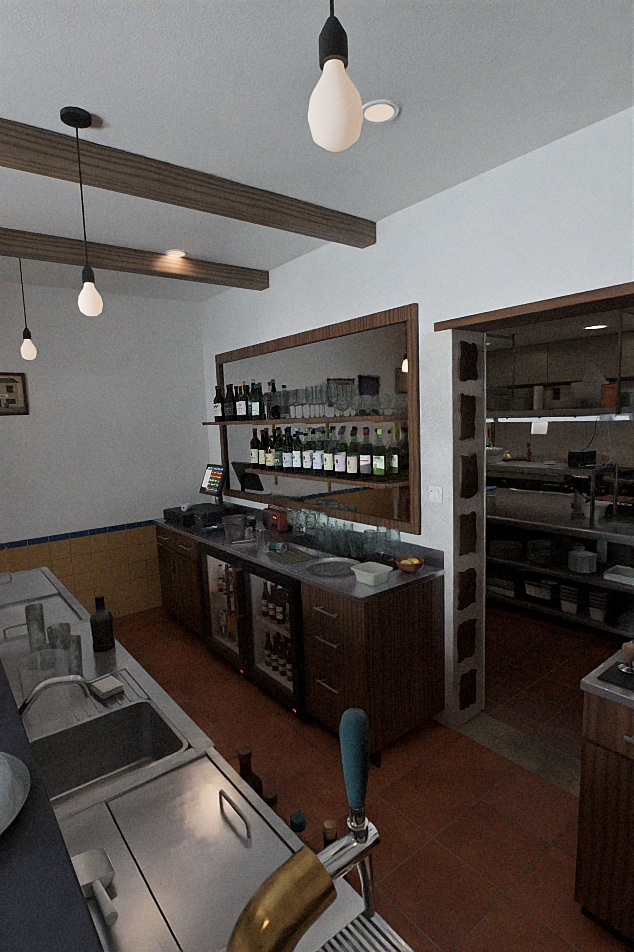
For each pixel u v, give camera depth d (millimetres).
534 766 2417
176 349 4455
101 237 2850
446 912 1716
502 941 1608
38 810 818
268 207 2356
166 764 1217
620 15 1342
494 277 2268
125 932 807
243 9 1287
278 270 3559
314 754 2577
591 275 1944
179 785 1152
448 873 1866
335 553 3031
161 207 2487
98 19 1296
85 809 1081
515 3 1295
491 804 2193
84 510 4076
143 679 1631
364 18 1334
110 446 4166
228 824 1034
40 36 1342
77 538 4055
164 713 1435
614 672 1544
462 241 2376
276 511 3664
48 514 3912
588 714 1531
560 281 2040
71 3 1239
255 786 1245
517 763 2444
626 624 3663
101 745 1440
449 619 2667
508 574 4466
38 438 3831
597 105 1758
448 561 2632
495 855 1934
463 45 1447
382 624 2393
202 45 1409
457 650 2693
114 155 1920
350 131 706
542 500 4911
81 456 4032
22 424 3757
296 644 2717
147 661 3661
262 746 2656
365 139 1941
